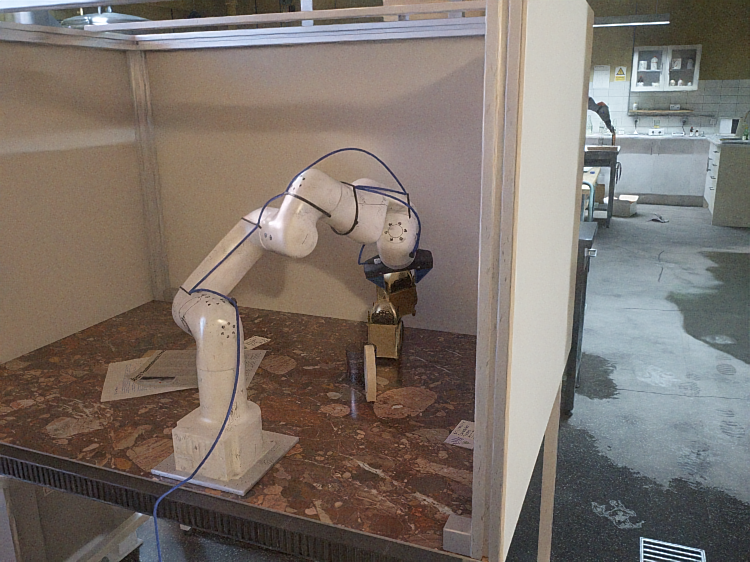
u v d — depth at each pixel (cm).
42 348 167.9
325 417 130.2
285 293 192.1
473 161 161.7
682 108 878.6
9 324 159.4
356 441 121.0
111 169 185.6
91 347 168.1
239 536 101.5
